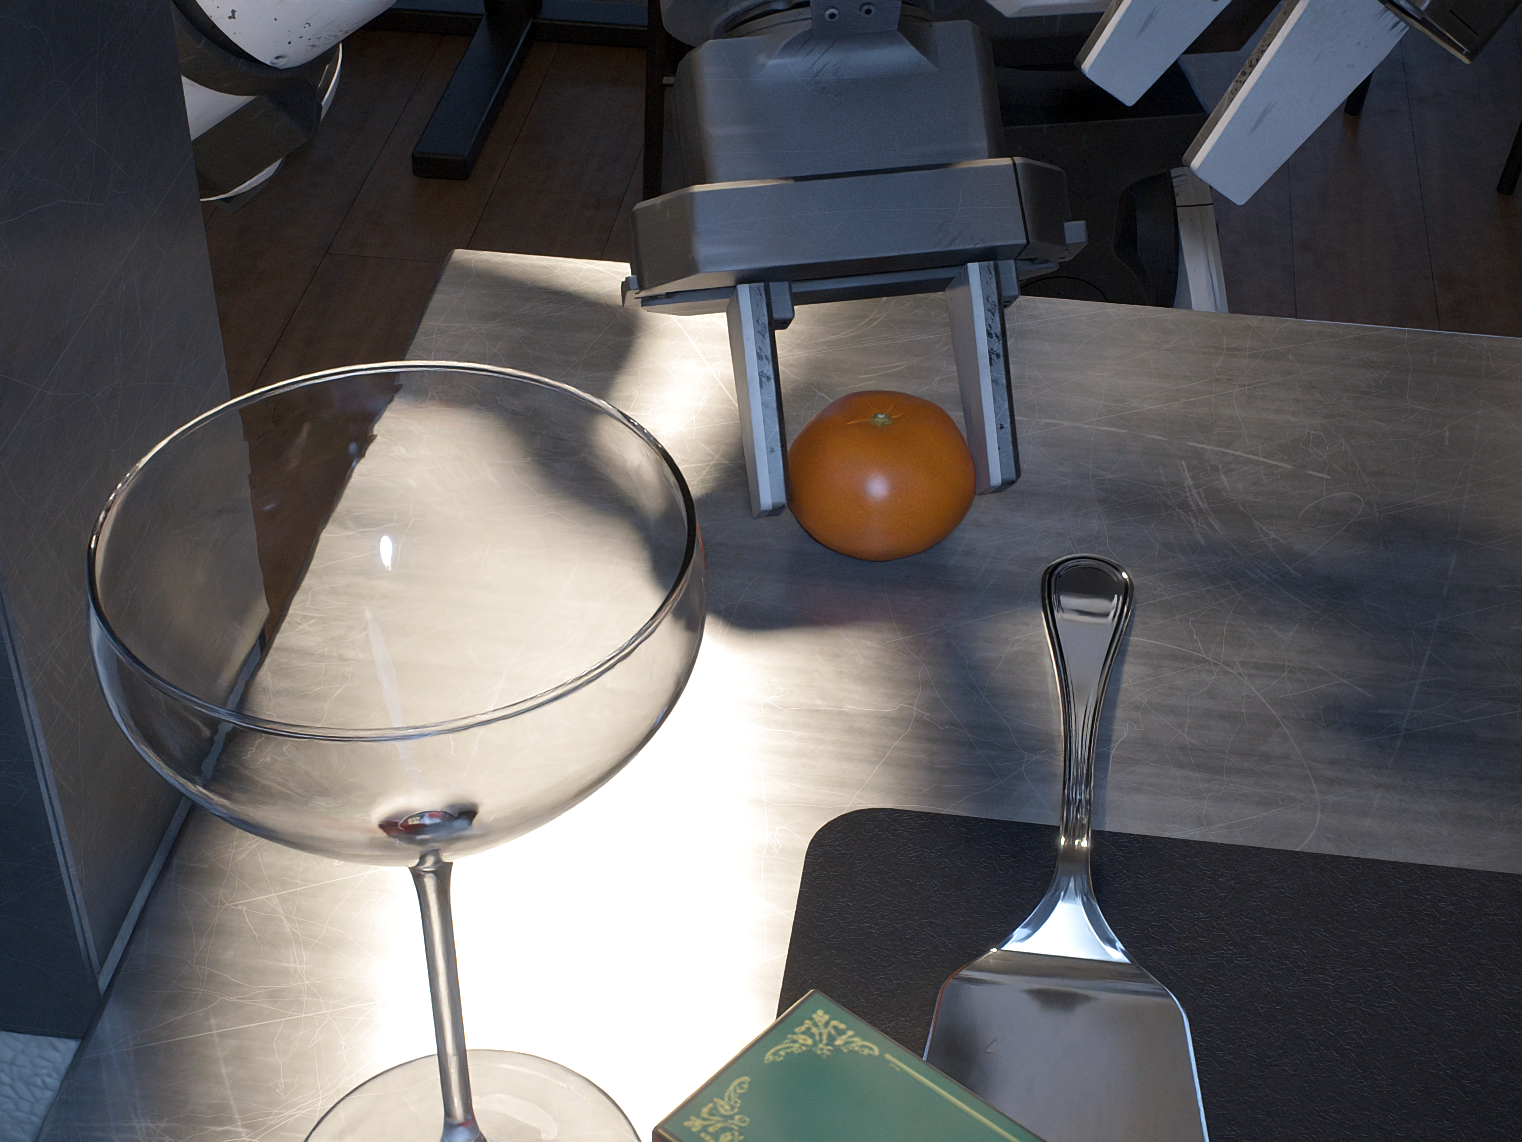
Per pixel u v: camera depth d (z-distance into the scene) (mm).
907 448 653
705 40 696
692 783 604
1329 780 606
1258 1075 528
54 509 501
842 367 747
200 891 574
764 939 563
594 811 596
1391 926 563
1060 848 563
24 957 552
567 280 785
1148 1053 519
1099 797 600
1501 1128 517
